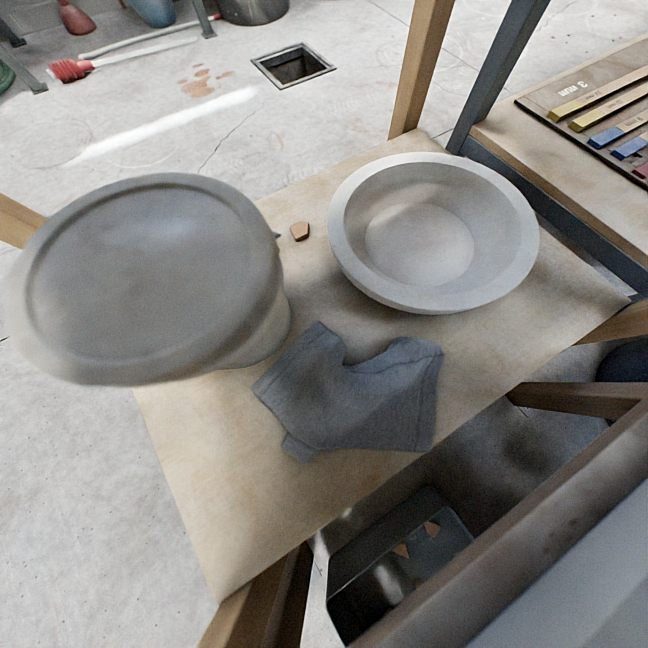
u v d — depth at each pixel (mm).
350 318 380
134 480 514
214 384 349
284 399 337
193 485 308
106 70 1017
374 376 315
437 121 880
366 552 415
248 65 1014
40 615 444
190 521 295
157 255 195
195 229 204
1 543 481
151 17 1080
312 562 445
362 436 320
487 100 458
